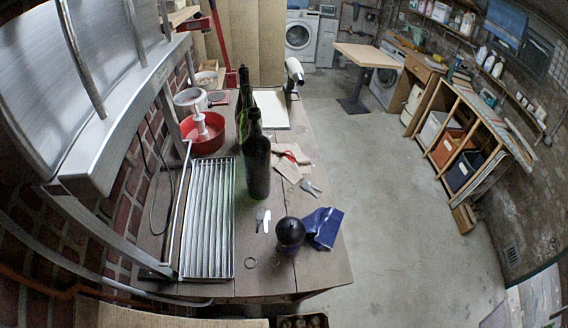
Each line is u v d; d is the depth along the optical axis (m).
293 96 1.001
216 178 0.674
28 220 0.180
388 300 1.089
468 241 1.273
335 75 3.041
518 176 0.946
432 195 1.617
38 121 0.103
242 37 1.245
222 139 0.750
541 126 0.571
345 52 1.858
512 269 0.851
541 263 0.491
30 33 0.063
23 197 0.174
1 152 0.079
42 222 0.216
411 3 1.649
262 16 1.137
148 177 0.699
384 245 1.353
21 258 0.141
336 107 2.438
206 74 1.185
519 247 0.831
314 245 0.530
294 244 0.430
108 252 0.410
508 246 0.979
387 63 1.750
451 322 0.866
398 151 1.977
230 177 0.653
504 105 1.035
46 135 0.116
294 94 1.014
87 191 0.138
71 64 0.136
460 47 1.411
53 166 0.127
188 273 0.478
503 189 1.140
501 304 0.770
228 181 0.668
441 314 0.935
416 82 1.904
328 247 0.520
